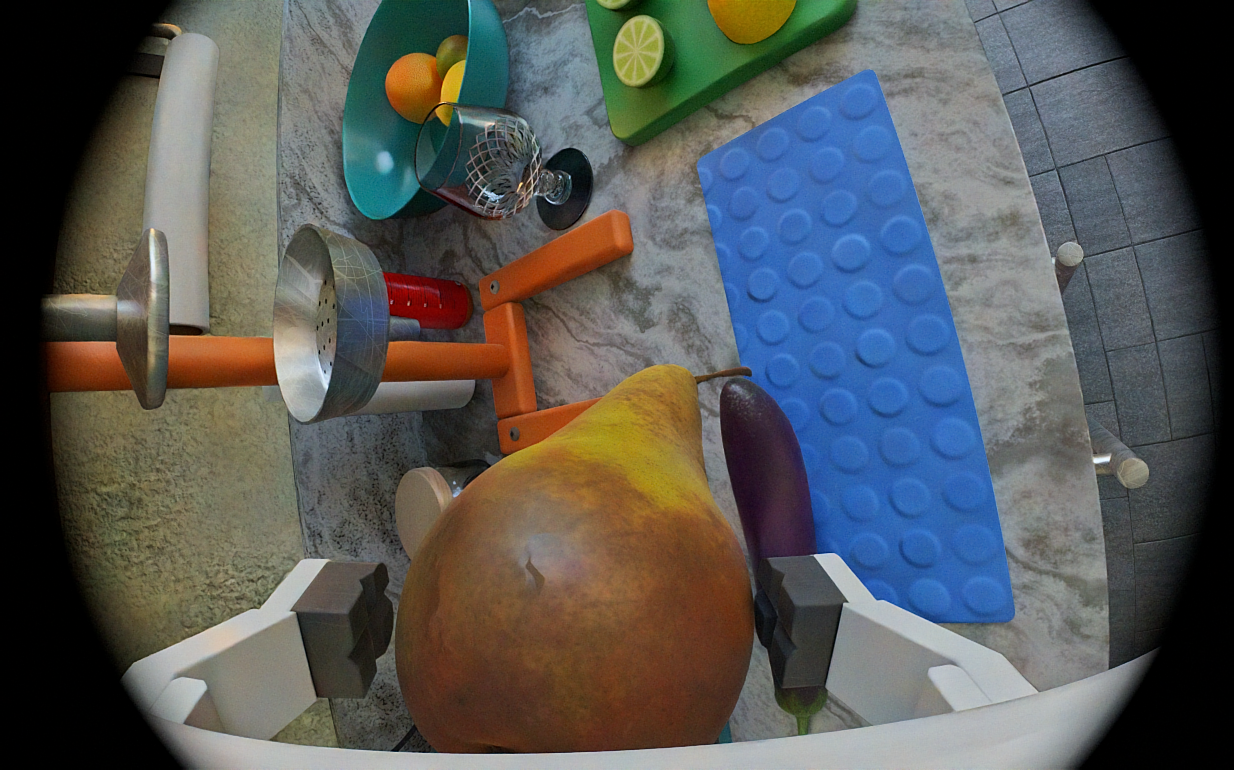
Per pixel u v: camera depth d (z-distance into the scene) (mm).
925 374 281
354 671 77
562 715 68
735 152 353
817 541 323
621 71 368
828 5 292
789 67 329
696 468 122
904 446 289
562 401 473
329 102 603
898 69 285
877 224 295
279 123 560
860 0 296
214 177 508
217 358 304
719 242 363
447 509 95
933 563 279
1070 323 909
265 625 69
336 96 612
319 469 530
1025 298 251
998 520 258
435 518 465
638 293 414
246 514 485
